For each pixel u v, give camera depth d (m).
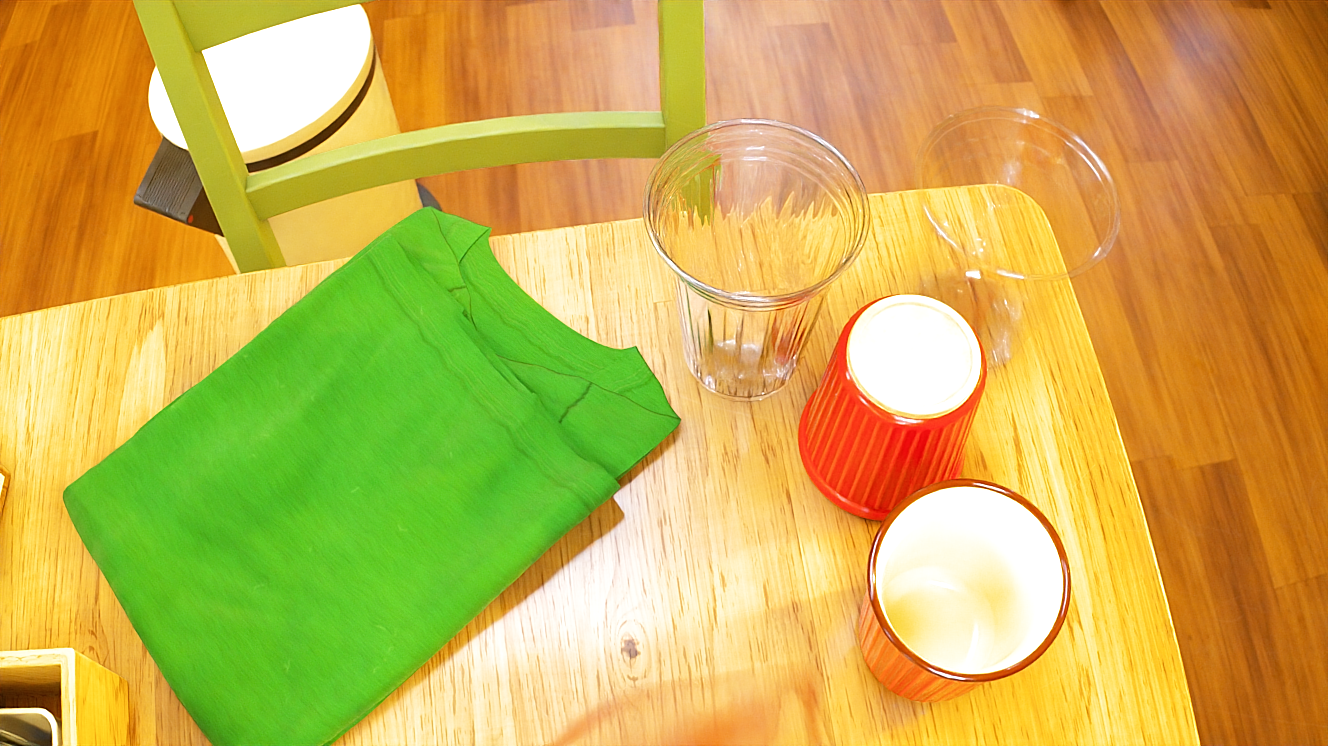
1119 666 0.497
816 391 0.558
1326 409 1.389
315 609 0.502
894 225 0.612
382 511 0.523
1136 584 0.516
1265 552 1.294
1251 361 1.424
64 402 0.561
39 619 0.503
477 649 0.504
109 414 0.558
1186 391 1.402
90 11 1.764
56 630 0.501
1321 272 1.497
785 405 0.562
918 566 0.505
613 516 0.535
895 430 0.466
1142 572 0.519
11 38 1.747
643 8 1.712
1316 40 1.743
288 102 1.065
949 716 0.489
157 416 0.550
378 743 0.482
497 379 0.558
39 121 1.639
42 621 0.503
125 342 0.579
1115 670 0.496
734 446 0.551
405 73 1.652
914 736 0.485
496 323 0.582
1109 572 0.519
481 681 0.497
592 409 0.555
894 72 1.652
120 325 0.584
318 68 1.085
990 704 0.491
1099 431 0.555
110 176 1.574
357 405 0.550
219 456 0.530
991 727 0.486
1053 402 0.562
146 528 0.516
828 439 0.511
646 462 0.547
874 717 0.489
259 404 0.549
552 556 0.525
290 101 1.066
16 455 0.546
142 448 0.535
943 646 0.496
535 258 0.602
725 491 0.540
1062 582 0.427
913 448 0.476
